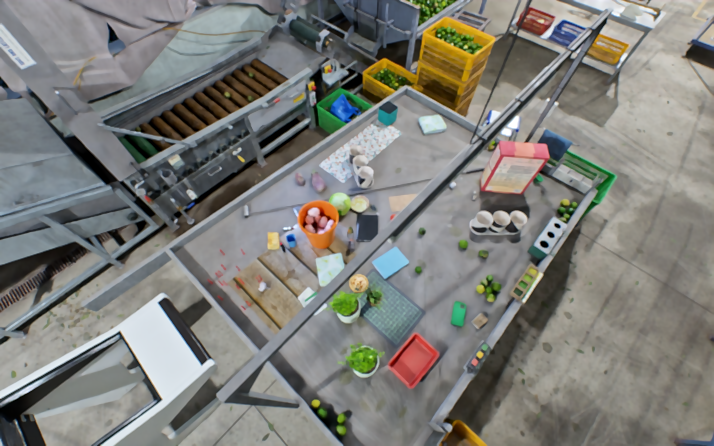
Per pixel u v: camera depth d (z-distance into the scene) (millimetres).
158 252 2167
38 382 1698
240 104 3264
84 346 1846
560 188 2523
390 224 1055
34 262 2980
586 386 2456
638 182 3447
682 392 2435
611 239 3098
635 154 3650
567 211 2384
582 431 2309
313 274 2159
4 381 2476
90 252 3033
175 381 1796
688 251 3032
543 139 2466
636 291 2835
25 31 1614
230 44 4098
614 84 4277
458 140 2786
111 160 2297
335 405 1772
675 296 2812
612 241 3087
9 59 1630
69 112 1947
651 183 3440
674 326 2682
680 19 5089
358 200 2427
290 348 1923
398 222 1059
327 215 2227
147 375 1812
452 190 2514
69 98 1906
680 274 2916
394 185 2516
